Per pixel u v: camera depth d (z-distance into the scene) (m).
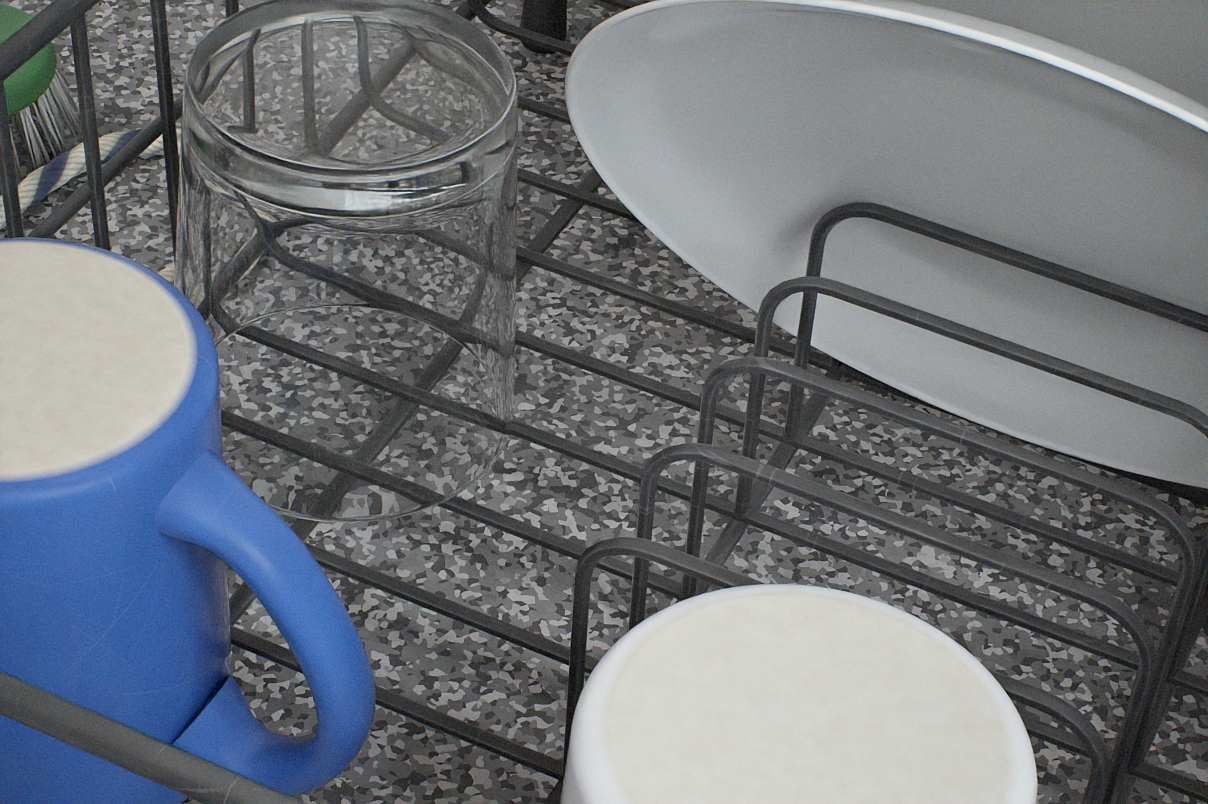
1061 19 0.585
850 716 0.440
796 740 0.435
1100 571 0.645
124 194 0.725
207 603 0.515
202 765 0.413
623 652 0.448
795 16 0.504
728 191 0.602
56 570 0.477
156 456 0.477
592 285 0.677
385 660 0.604
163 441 0.479
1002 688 0.450
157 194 0.727
